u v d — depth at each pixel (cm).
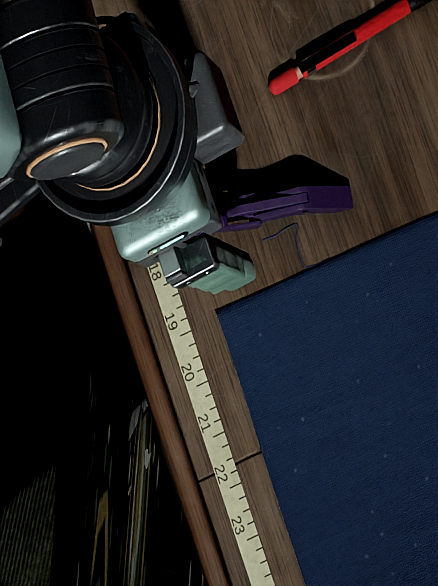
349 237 84.0
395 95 85.2
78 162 52.5
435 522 82.0
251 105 84.7
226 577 81.2
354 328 83.2
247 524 81.5
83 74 51.3
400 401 82.8
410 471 82.3
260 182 84.1
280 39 85.3
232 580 81.1
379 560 81.5
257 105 84.7
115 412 108.5
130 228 62.0
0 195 60.9
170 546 106.6
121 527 106.5
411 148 84.9
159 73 59.2
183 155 58.9
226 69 84.9
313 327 83.1
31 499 108.8
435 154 84.9
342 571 81.3
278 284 83.3
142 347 82.5
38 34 51.3
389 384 82.9
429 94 85.4
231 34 85.2
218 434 82.0
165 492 107.1
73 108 50.8
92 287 159.5
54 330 158.7
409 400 82.8
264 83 84.9
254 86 84.8
